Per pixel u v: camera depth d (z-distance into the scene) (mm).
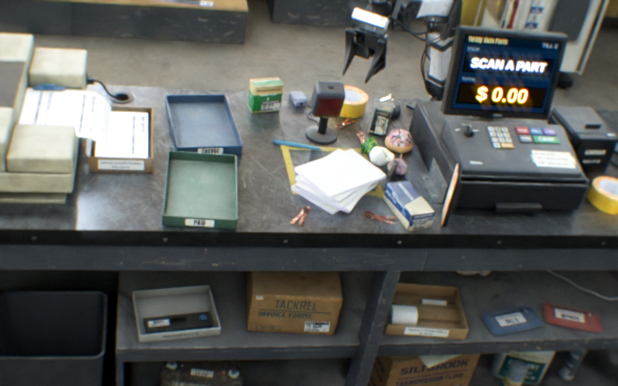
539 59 2307
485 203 2219
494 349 2561
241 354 2385
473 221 2194
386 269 2185
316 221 2093
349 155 2273
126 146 2180
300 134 2426
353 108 2528
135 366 2762
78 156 2173
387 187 2184
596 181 2363
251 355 2395
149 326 2340
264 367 2846
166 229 1980
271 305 2357
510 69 2306
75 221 1954
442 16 2330
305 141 2398
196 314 2407
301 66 4960
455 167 2194
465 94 2319
